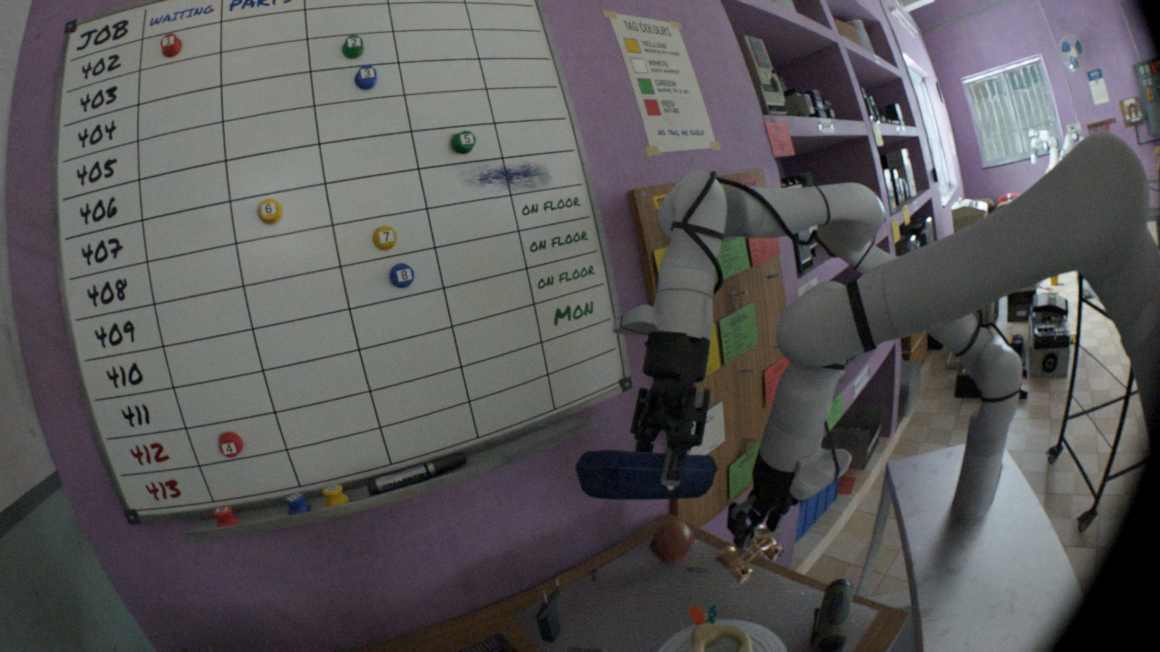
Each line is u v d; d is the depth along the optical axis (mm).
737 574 398
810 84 1481
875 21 1855
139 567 371
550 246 633
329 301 517
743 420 757
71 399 380
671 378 424
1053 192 93
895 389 1245
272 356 484
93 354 394
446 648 447
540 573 587
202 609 394
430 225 573
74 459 366
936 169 1866
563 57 700
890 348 1210
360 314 529
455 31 617
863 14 1774
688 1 865
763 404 787
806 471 322
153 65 453
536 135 645
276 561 454
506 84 637
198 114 476
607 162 705
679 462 365
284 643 427
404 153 571
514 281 607
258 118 505
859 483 1098
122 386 405
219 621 399
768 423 383
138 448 400
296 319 500
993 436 285
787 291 879
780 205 475
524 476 596
